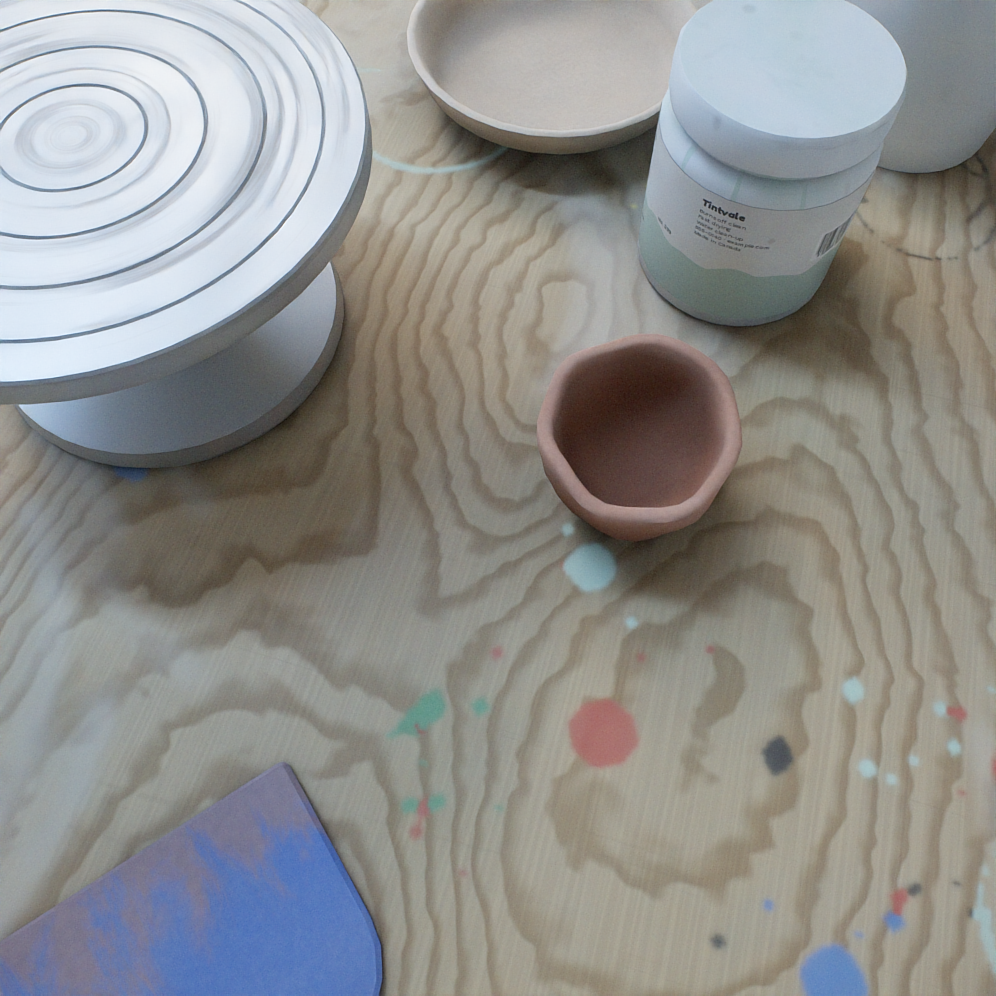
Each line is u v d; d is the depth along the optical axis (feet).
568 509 1.158
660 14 1.518
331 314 1.244
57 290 0.877
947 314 1.310
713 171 1.069
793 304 1.268
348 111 0.995
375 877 0.957
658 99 1.461
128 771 1.003
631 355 1.104
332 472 1.177
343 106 0.999
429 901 0.948
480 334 1.281
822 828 0.986
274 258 0.899
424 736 1.025
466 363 1.258
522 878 0.959
